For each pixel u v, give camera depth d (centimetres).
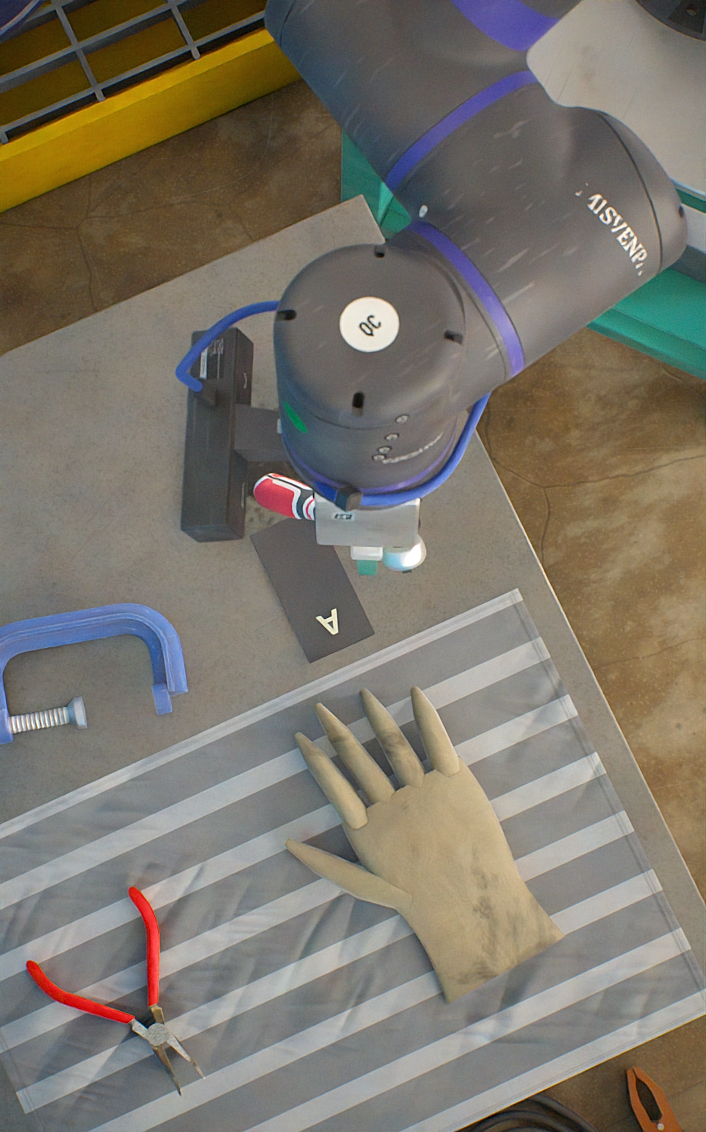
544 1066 181.8
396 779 183.8
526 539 185.8
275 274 187.6
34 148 254.6
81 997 181.3
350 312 137.8
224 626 184.9
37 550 185.4
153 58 271.3
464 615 185.1
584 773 184.0
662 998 182.4
